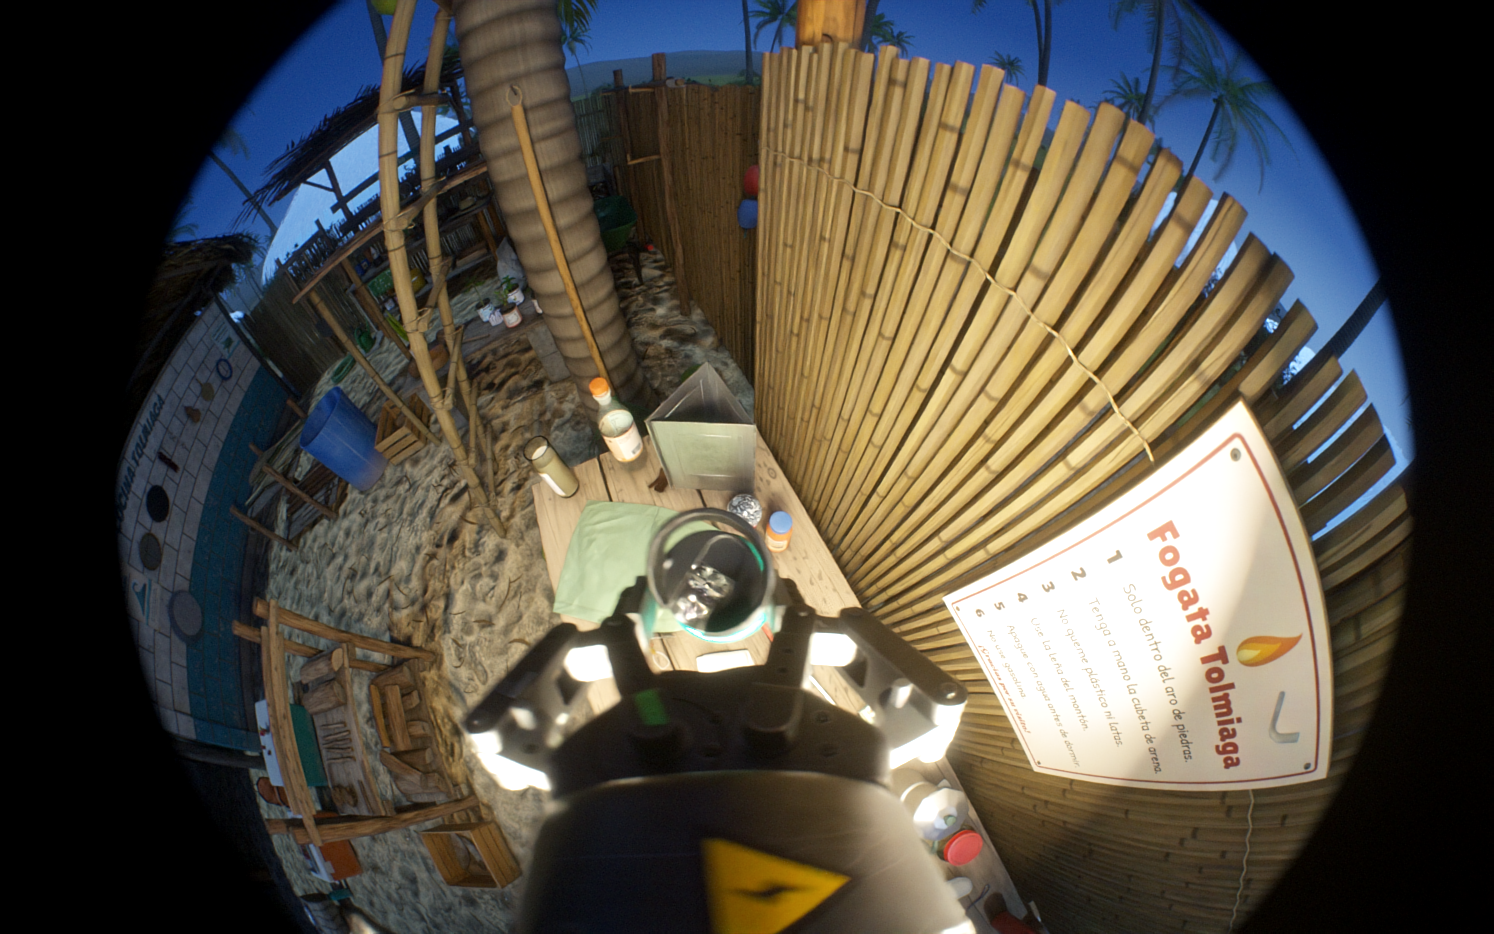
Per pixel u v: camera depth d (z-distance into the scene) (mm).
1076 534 249
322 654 646
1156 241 109
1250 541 92
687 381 642
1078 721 271
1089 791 262
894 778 520
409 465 1737
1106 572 224
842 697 617
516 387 2023
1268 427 75
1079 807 278
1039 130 133
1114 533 210
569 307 968
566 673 109
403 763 772
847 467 669
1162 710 162
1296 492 57
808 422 769
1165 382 148
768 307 689
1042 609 309
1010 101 131
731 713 82
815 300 528
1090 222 145
